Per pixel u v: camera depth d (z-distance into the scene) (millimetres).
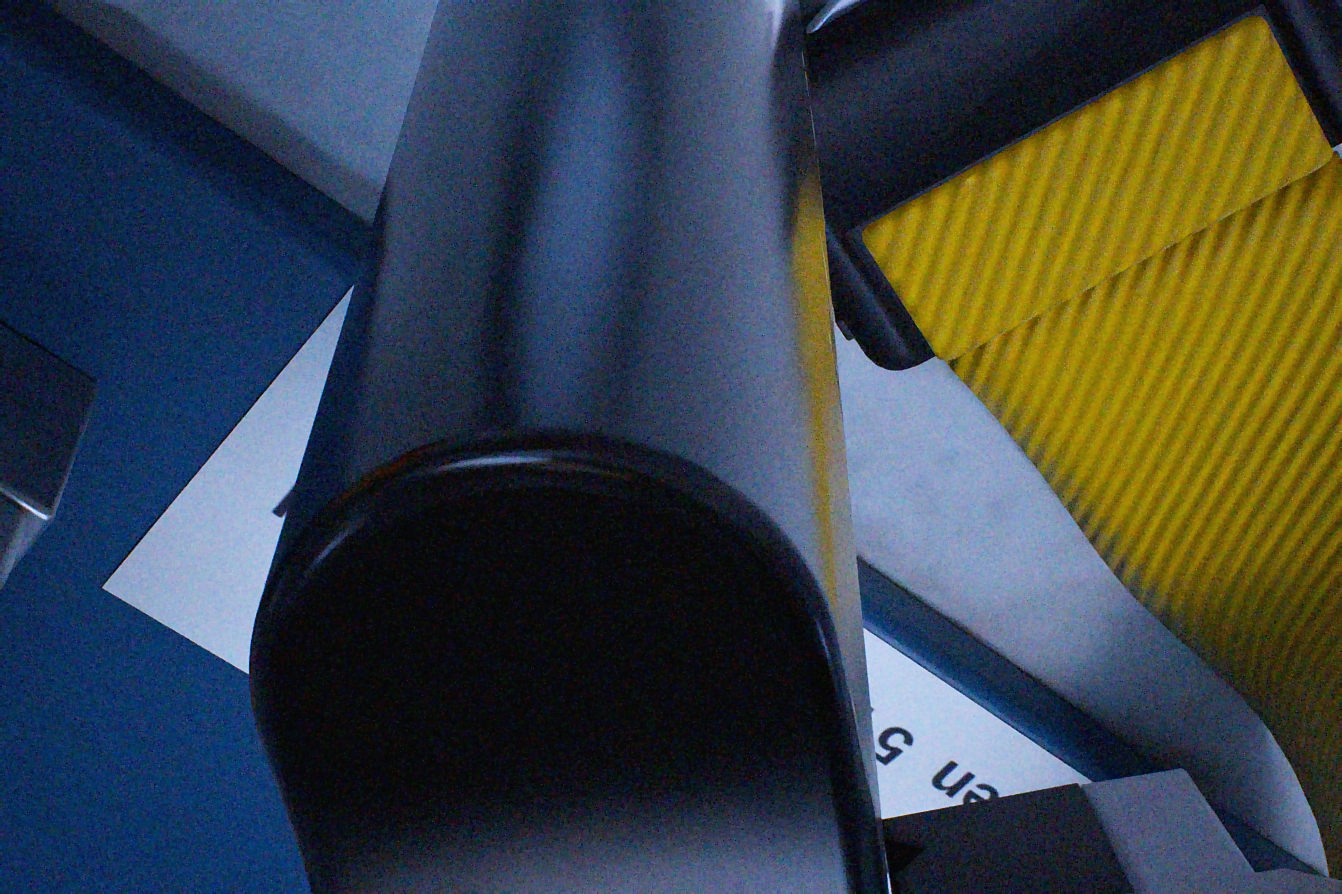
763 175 116
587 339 92
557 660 89
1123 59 246
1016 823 111
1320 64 246
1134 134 251
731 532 86
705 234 104
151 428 271
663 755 91
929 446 288
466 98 118
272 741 91
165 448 272
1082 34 244
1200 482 283
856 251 259
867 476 290
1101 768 300
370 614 88
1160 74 248
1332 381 271
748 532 87
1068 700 309
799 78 147
